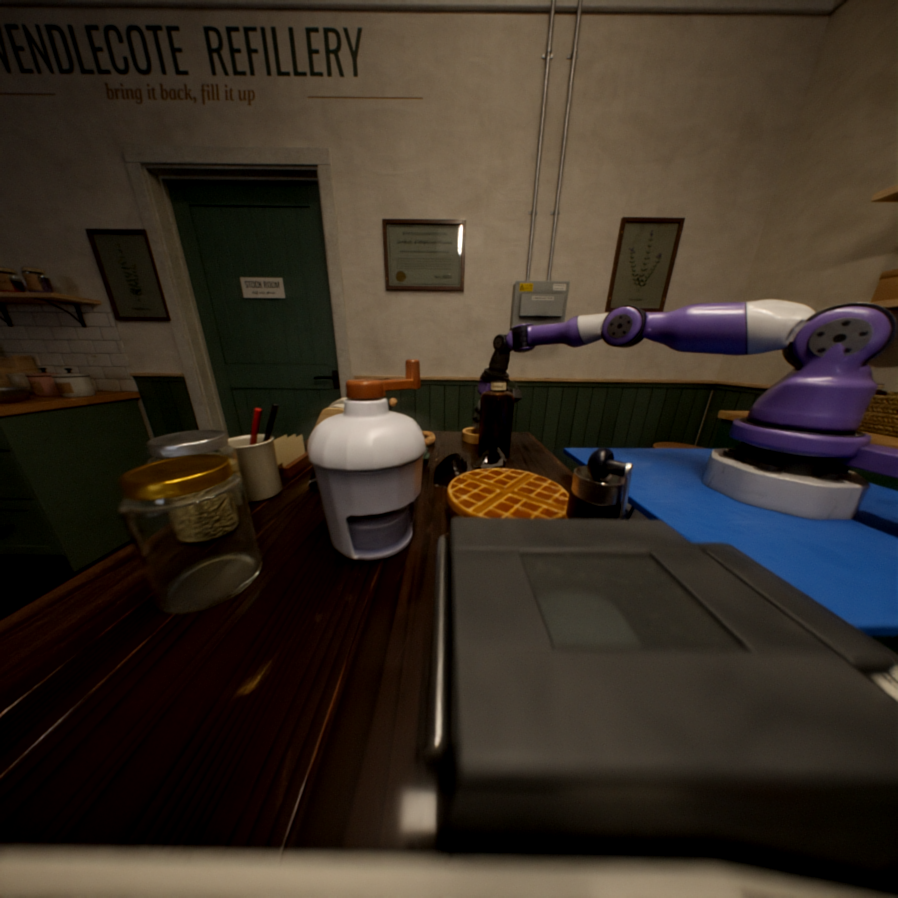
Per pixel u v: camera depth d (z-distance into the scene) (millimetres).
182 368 1788
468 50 1315
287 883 69
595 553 143
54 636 230
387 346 1738
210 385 1882
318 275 1703
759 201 1492
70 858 72
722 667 89
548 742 71
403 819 141
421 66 1334
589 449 597
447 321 1690
